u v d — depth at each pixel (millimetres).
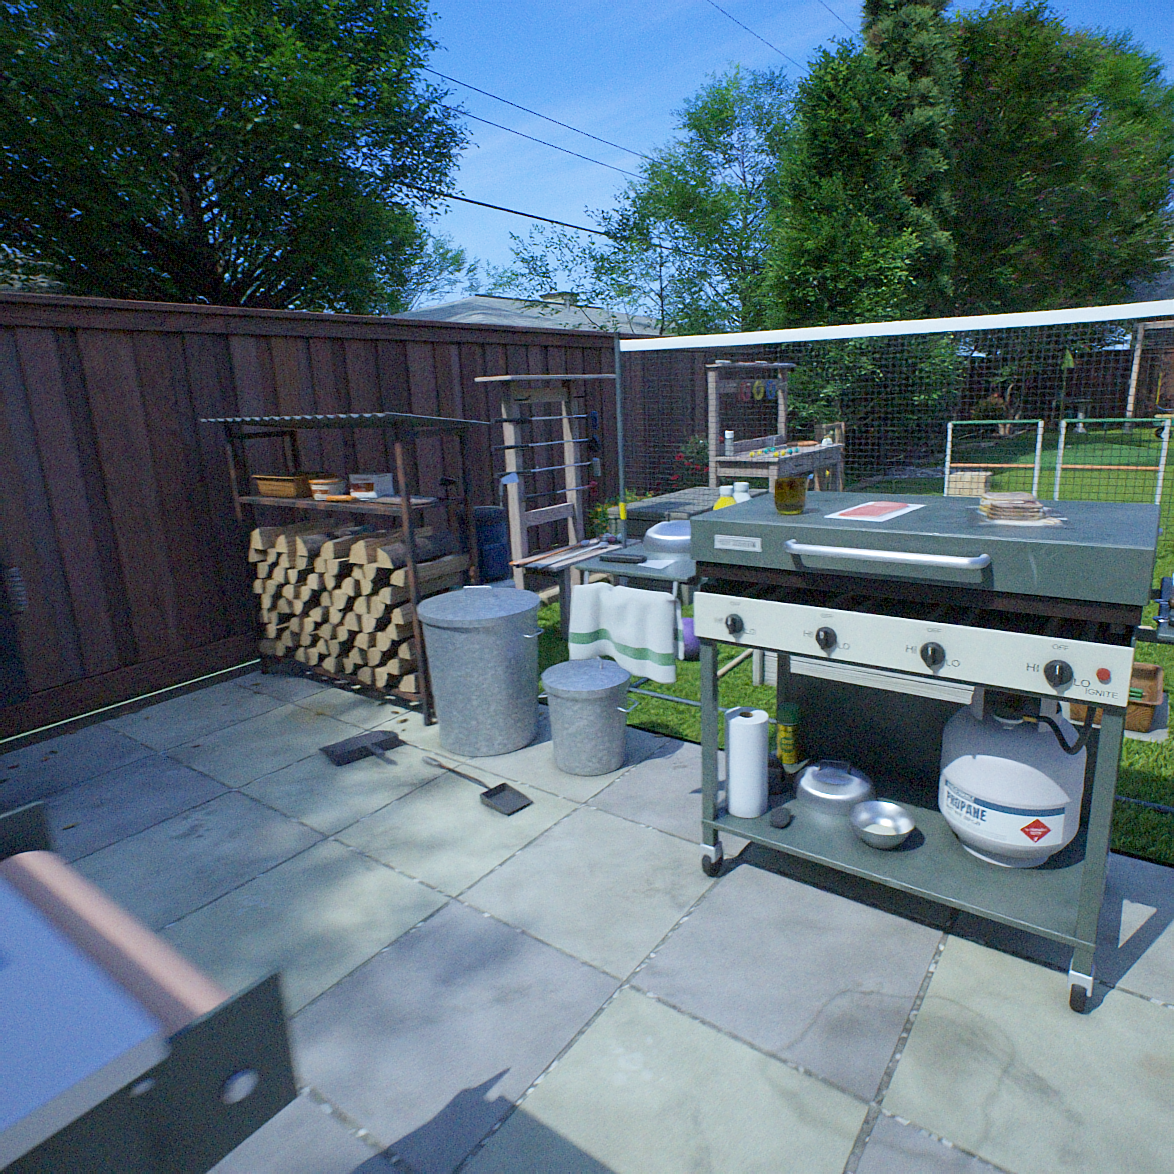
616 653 2166
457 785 2740
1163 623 1463
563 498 6278
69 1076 516
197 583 3941
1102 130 19192
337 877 2235
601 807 2552
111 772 2957
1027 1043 1578
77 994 588
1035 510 1626
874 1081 1508
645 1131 1426
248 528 4146
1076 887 1771
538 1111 1475
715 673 2021
